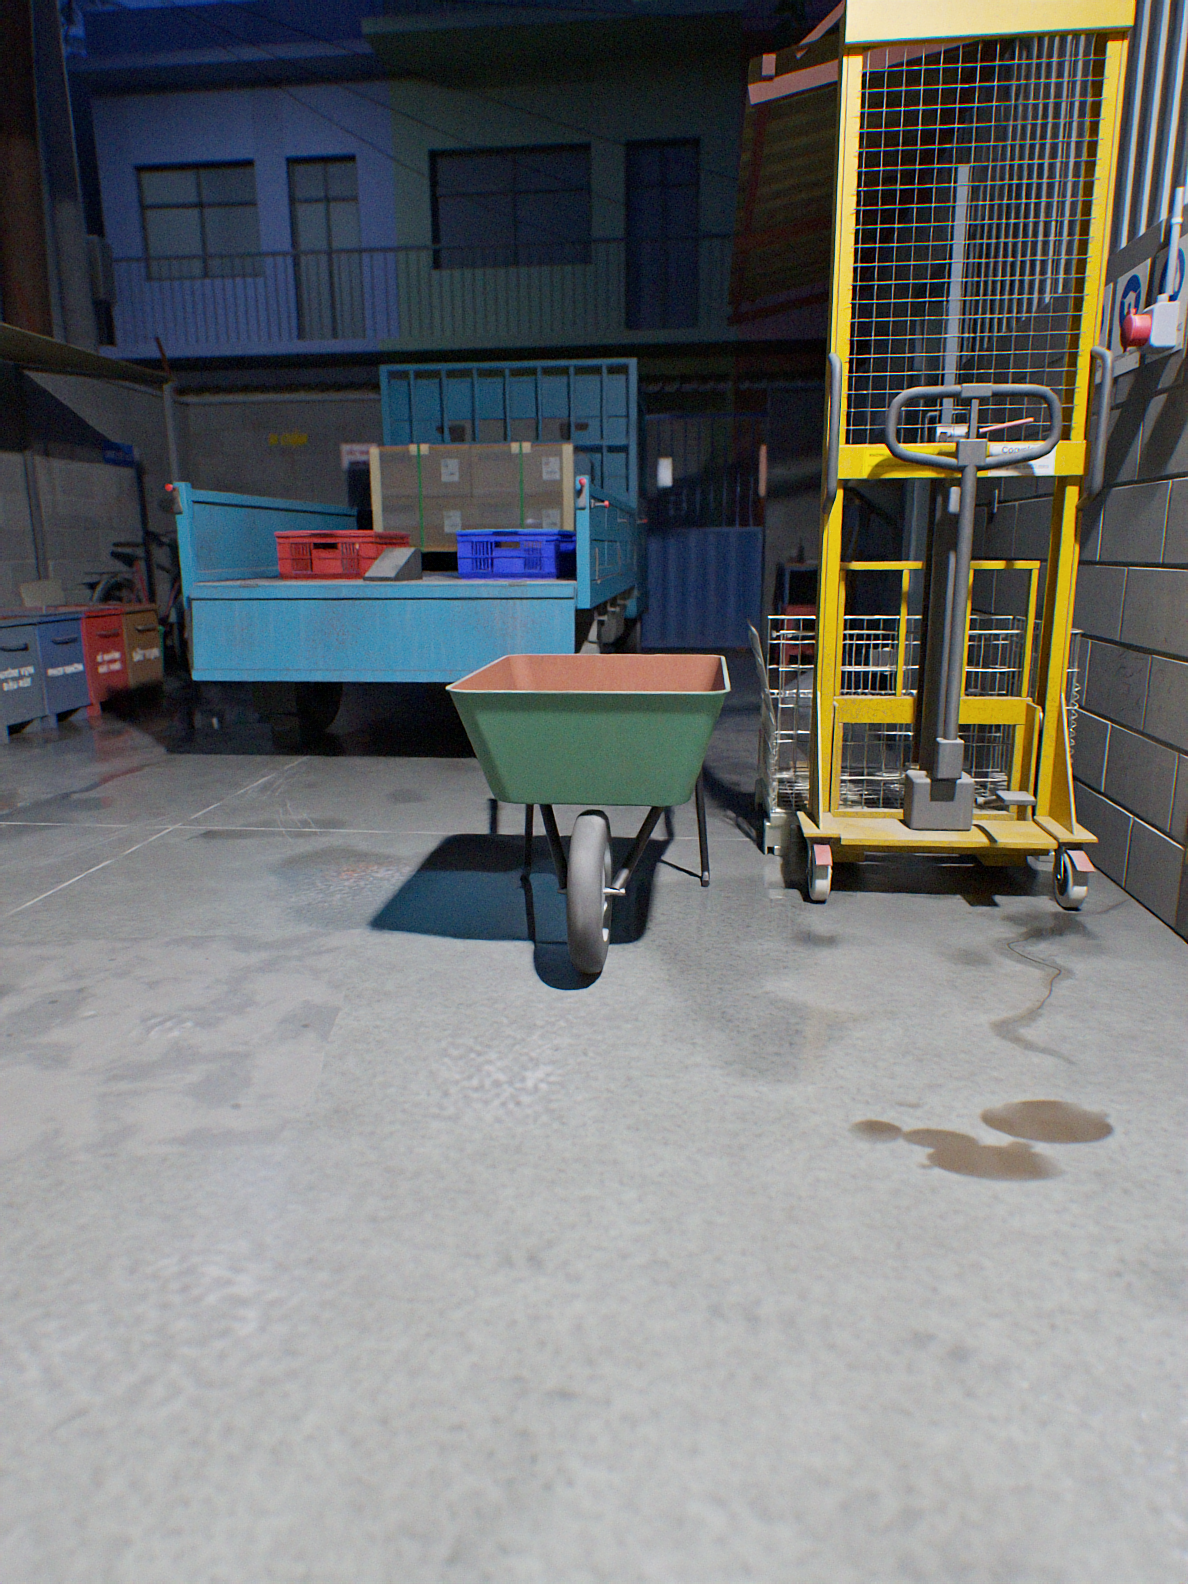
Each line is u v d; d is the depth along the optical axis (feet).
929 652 8.420
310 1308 3.893
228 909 8.233
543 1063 5.730
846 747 14.652
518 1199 4.535
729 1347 3.687
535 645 12.477
